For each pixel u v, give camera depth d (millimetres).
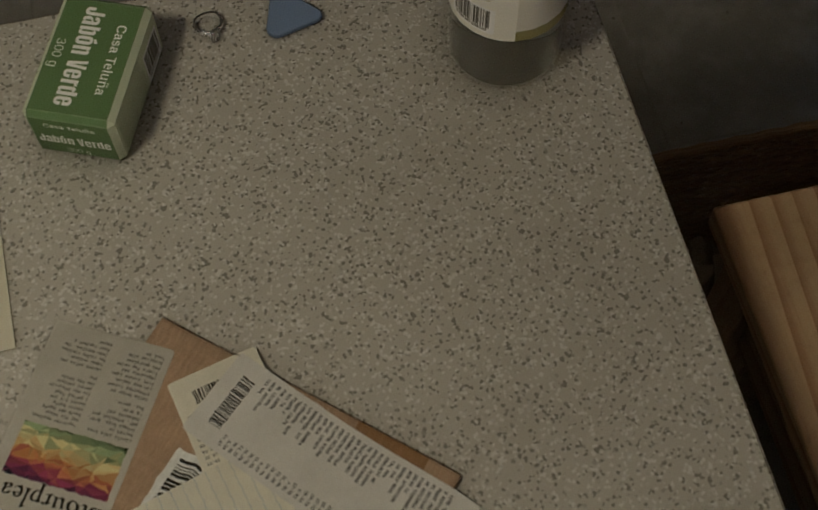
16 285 764
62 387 733
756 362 961
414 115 818
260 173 799
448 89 828
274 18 850
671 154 1442
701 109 1826
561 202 787
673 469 706
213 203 790
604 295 757
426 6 860
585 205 786
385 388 731
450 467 708
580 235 776
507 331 746
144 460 708
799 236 886
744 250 881
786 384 835
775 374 844
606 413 722
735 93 1838
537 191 791
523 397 727
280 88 830
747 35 1887
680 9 1911
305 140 810
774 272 873
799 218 893
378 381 733
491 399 727
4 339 747
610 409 723
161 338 742
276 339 746
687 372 733
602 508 696
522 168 799
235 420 717
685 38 1886
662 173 1480
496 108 820
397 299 757
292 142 810
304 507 693
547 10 759
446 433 717
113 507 695
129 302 758
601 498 699
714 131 1808
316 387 731
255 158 805
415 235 777
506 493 701
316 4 862
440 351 741
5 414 726
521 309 753
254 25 854
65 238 779
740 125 1813
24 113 772
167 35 851
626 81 1851
